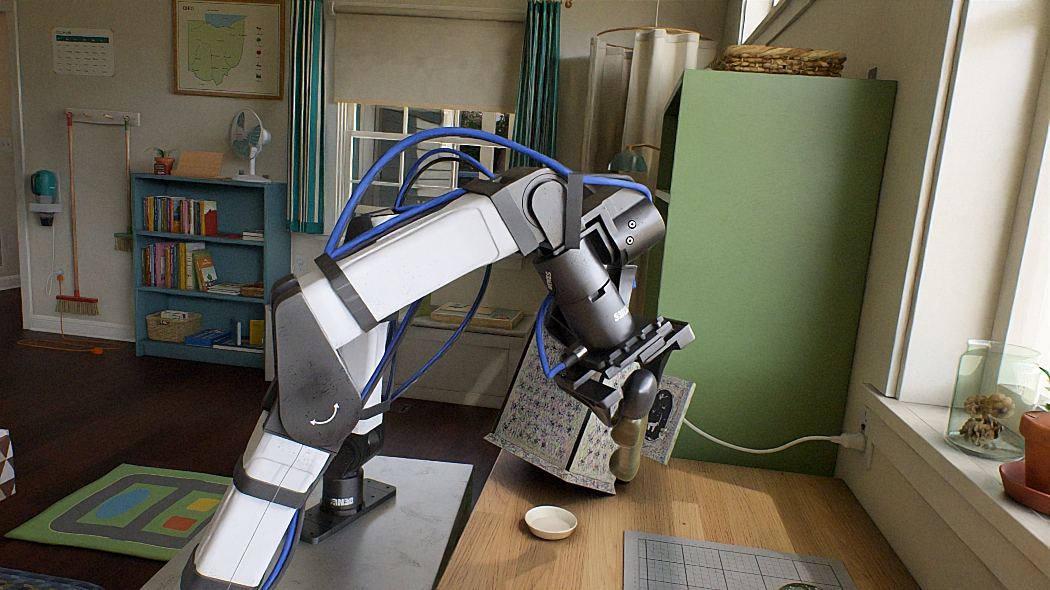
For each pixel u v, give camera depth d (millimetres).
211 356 4280
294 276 589
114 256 4551
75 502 2506
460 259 587
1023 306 973
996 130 977
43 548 2230
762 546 995
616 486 1153
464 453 3217
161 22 4246
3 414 3264
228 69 4218
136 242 4178
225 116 4287
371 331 1011
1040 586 662
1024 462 773
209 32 4196
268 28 4141
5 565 2128
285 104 4220
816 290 1257
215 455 2999
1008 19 952
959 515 822
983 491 746
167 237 4449
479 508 1043
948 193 999
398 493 1175
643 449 1112
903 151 1133
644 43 3307
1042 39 950
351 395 554
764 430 1313
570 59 3942
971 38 962
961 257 1011
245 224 4359
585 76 3946
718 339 1297
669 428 1094
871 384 1135
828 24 1670
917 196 1025
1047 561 629
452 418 3651
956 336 1030
